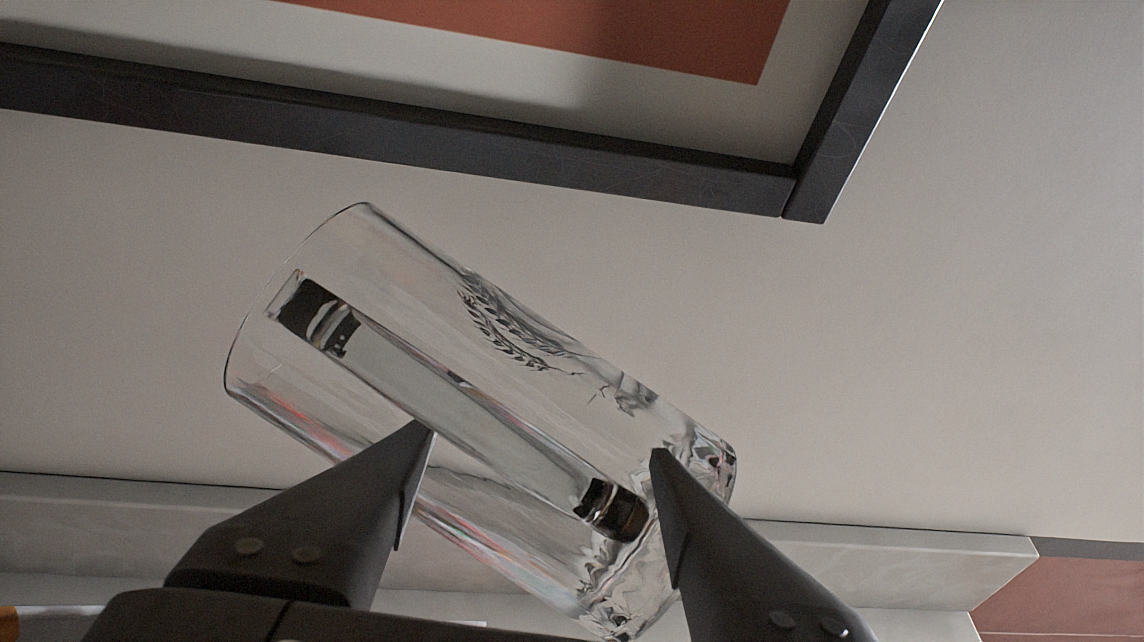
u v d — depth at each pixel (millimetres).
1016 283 387
